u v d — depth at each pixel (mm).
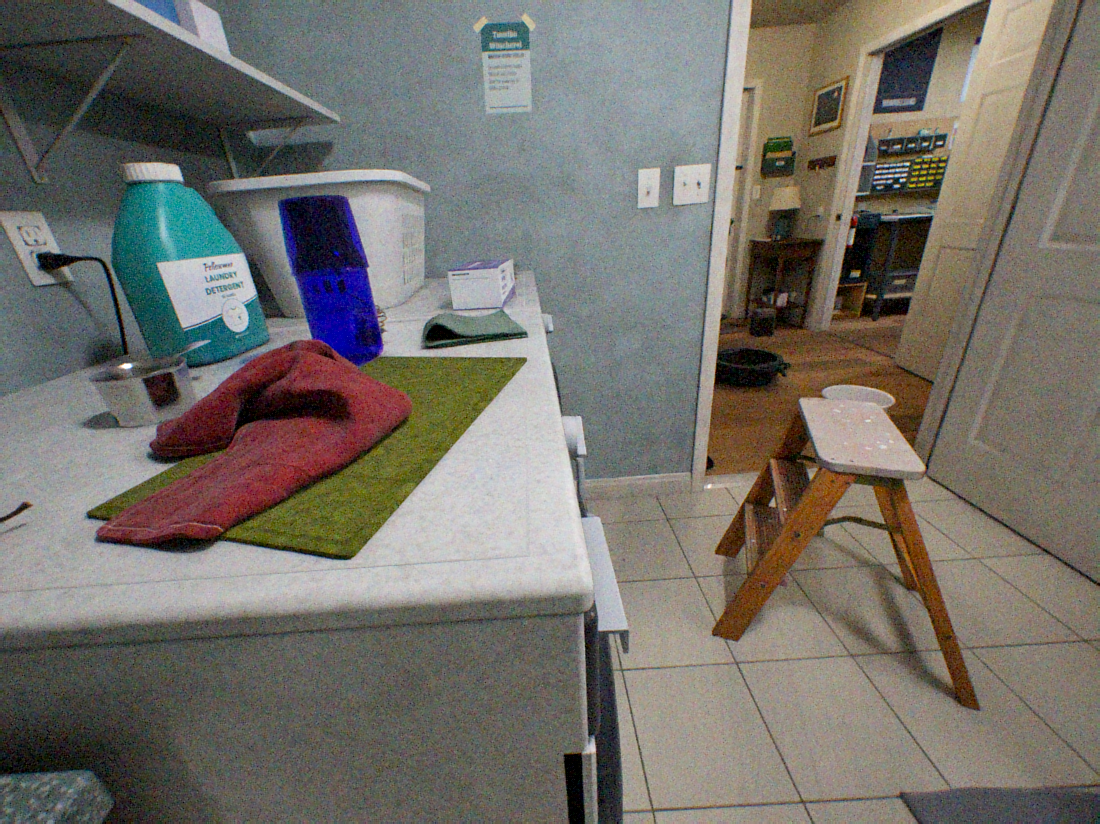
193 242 622
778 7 3289
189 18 844
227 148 1224
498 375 495
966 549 1489
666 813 904
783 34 3684
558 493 283
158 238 585
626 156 1394
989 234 1583
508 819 295
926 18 2677
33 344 717
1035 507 1467
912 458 936
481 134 1366
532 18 1253
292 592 222
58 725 250
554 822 297
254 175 1251
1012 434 1522
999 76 2250
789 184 4139
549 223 1471
